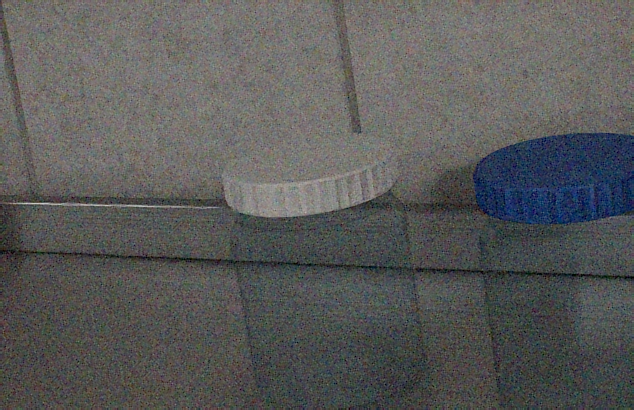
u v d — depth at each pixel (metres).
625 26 0.682
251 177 0.606
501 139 0.727
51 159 0.856
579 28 0.692
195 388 0.660
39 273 0.833
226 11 0.773
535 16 0.699
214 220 0.802
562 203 0.541
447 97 0.733
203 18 0.781
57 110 0.843
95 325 0.747
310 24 0.754
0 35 0.846
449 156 0.743
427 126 0.743
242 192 0.602
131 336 0.727
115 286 0.796
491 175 0.564
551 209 0.544
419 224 0.747
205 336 0.714
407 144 0.751
